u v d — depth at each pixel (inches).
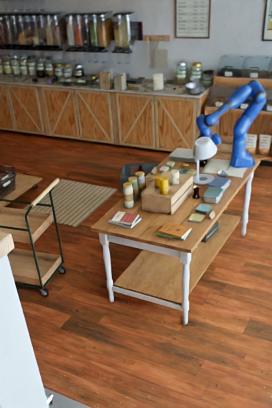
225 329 152.12
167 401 132.81
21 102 288.52
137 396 135.18
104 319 161.49
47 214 168.76
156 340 151.42
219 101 232.29
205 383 136.31
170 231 139.41
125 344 151.43
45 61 284.37
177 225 141.54
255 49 225.75
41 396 42.04
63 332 158.58
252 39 223.89
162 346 149.15
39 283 170.20
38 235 161.60
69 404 90.47
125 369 143.38
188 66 246.24
